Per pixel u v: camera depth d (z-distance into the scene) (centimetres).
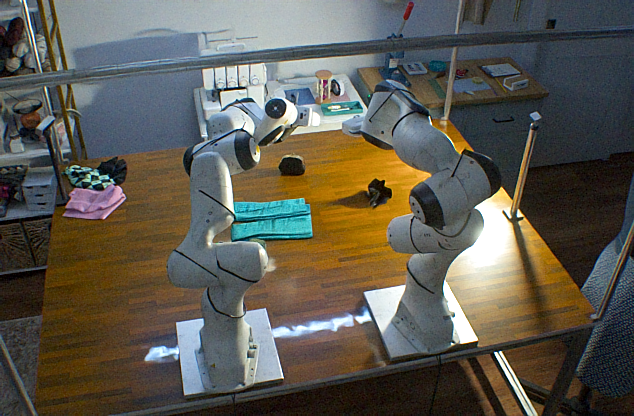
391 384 286.2
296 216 239.3
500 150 344.0
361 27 330.2
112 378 180.6
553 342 306.8
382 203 243.3
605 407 276.0
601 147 425.4
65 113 283.6
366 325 198.4
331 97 319.1
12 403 272.0
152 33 306.4
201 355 184.6
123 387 178.3
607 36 134.1
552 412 231.6
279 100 210.2
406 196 250.5
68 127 288.1
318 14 320.5
